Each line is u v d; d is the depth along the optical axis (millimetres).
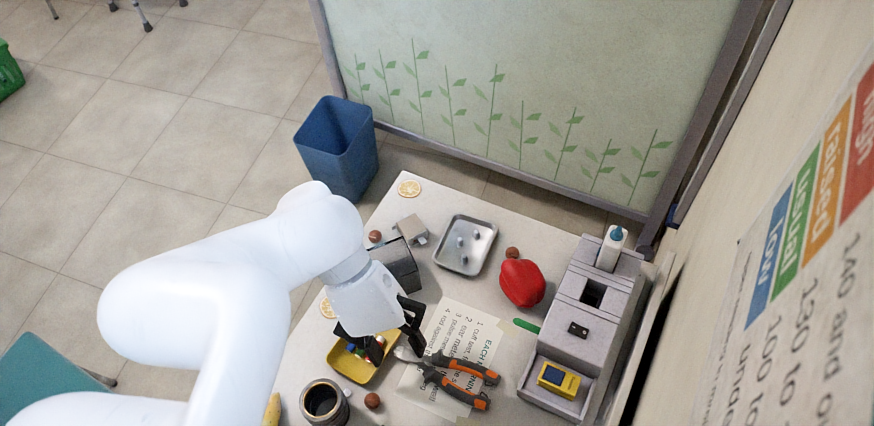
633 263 1001
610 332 936
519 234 1144
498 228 1155
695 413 486
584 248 1022
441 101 1872
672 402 653
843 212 317
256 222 589
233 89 2510
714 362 492
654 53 1374
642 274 1078
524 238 1139
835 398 240
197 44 2688
